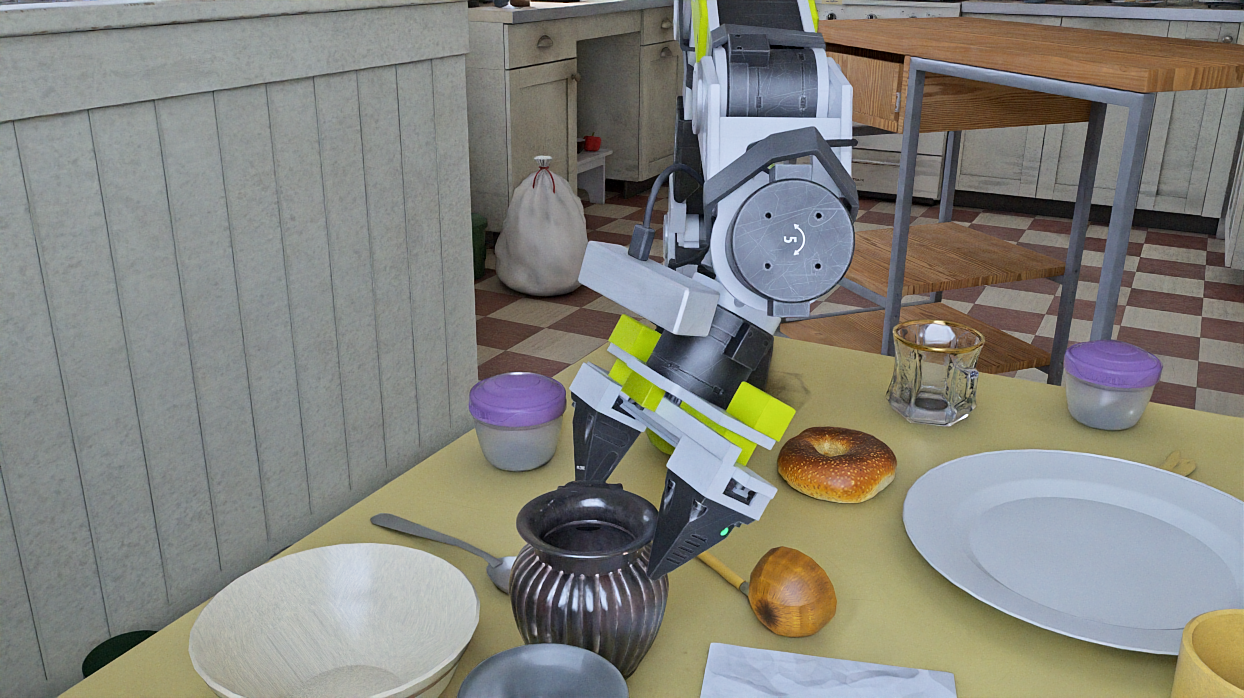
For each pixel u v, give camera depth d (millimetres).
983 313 3610
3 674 1033
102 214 1042
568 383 1059
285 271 1271
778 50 623
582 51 5006
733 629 684
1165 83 1625
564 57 4274
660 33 4982
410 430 1546
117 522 1120
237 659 597
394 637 639
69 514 1067
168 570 1192
